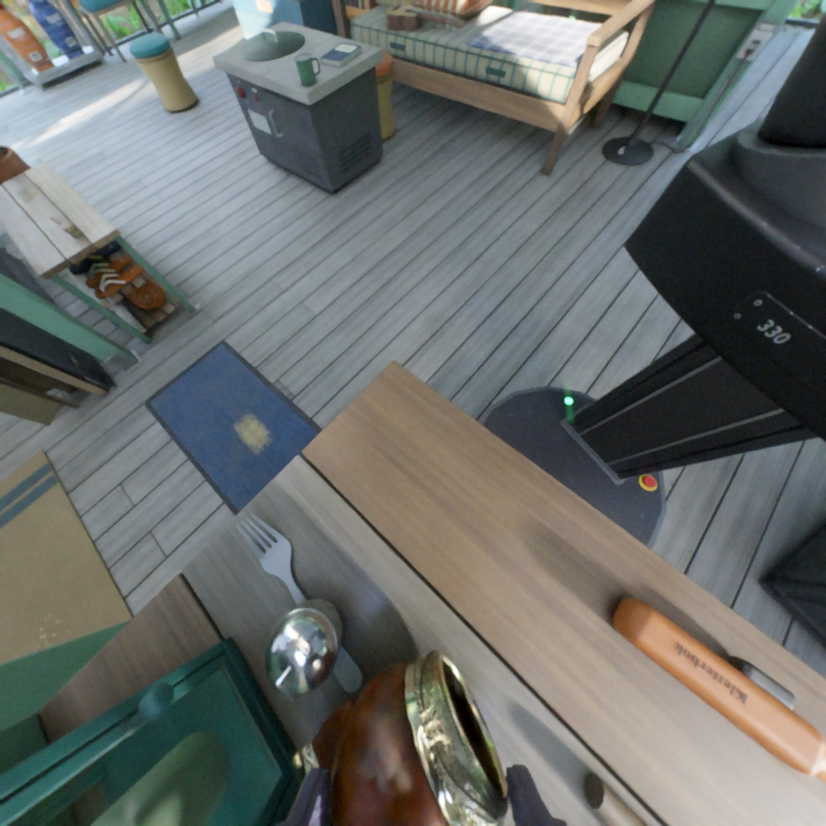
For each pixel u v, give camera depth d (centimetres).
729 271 21.4
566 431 88.1
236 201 191.7
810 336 18.7
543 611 21.7
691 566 93.0
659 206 25.1
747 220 19.7
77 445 128.5
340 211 178.9
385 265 157.4
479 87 168.4
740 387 45.4
